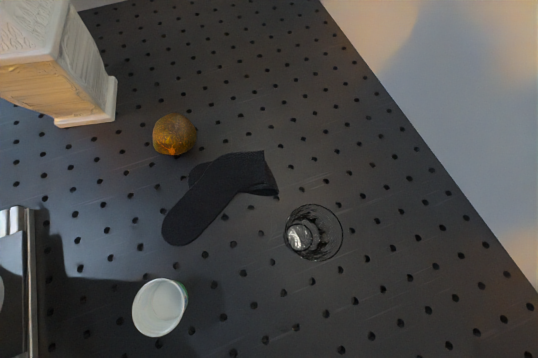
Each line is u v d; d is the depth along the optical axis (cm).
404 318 31.4
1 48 26.2
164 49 50.1
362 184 38.5
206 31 52.1
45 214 37.0
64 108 38.3
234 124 43.0
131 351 30.3
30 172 39.7
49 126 43.1
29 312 30.9
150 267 34.0
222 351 30.2
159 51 49.9
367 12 43.7
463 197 37.5
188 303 32.2
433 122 38.5
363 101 44.7
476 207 36.5
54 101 35.8
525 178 29.3
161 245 35.1
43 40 27.1
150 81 46.9
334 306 32.0
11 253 31.4
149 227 36.1
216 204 36.9
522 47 25.7
